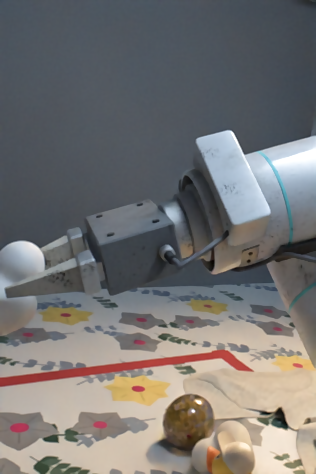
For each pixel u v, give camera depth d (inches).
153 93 57.01
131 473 29.95
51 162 52.01
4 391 35.45
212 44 60.30
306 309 24.00
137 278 19.98
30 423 32.69
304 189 22.32
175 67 58.11
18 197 50.70
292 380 43.58
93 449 31.35
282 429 36.65
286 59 66.09
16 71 49.58
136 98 56.04
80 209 53.97
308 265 24.51
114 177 55.56
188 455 32.27
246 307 58.02
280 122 66.49
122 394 37.41
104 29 53.58
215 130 61.55
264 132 65.31
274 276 25.77
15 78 49.59
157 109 57.43
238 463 26.70
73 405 35.20
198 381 39.97
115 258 19.65
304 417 37.97
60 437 31.89
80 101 52.96
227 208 20.33
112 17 53.90
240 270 22.84
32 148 50.96
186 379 40.65
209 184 21.43
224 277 64.11
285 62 66.05
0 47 48.69
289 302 24.85
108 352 42.93
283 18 65.27
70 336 44.50
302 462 33.38
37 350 41.37
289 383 43.00
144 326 48.82
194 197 21.98
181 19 57.98
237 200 20.58
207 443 31.04
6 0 48.60
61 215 53.01
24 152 50.61
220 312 55.30
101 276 19.57
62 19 51.34
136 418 34.98
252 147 64.55
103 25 53.49
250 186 21.02
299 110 67.94
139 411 35.79
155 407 36.56
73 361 40.65
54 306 49.77
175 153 59.07
